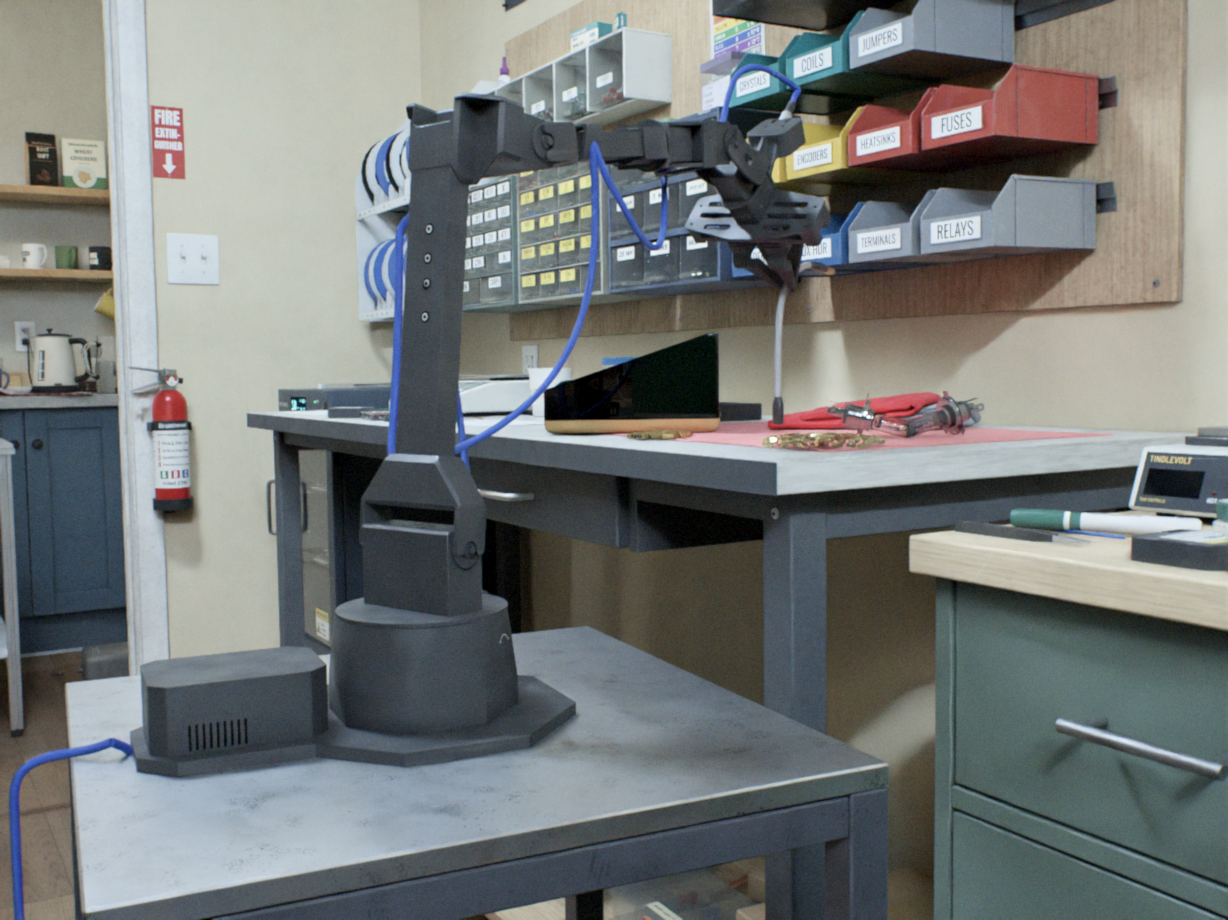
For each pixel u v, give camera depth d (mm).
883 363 1692
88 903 580
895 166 1490
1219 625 747
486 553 2684
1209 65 1262
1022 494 1178
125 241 2716
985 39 1424
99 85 4742
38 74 4631
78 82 4703
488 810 696
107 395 4241
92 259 4615
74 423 4228
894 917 1359
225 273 2832
